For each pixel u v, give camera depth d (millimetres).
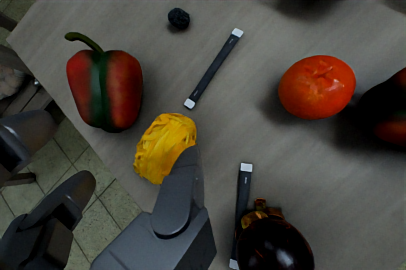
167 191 73
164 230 59
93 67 174
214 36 223
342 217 173
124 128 195
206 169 208
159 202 69
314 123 187
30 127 104
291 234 137
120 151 237
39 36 294
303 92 150
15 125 98
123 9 260
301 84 151
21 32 305
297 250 129
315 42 195
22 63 736
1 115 1011
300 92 151
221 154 206
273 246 130
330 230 174
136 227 61
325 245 174
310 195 181
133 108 193
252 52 210
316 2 199
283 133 193
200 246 60
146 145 151
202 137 213
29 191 1243
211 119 213
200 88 213
